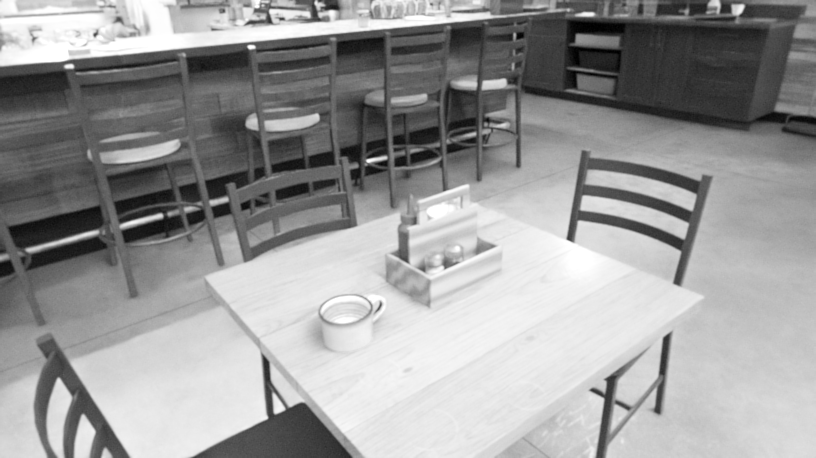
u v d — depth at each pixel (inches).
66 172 107.88
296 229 67.27
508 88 152.24
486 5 294.28
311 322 41.86
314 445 45.67
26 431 72.59
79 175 109.48
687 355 83.09
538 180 154.12
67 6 309.21
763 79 187.10
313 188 150.95
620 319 41.13
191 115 100.00
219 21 266.53
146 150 98.82
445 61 132.84
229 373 82.17
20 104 99.85
